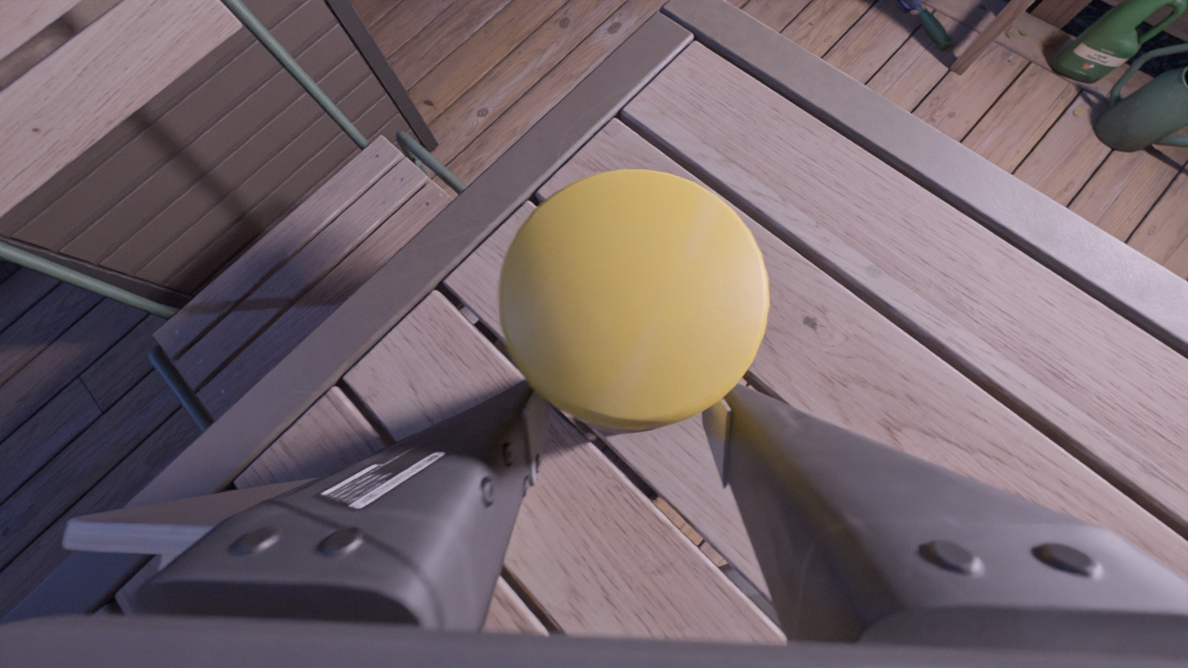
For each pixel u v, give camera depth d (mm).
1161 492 219
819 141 283
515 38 1263
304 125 882
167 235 826
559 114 302
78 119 460
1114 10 969
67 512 1014
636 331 71
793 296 258
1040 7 1128
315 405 265
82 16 547
